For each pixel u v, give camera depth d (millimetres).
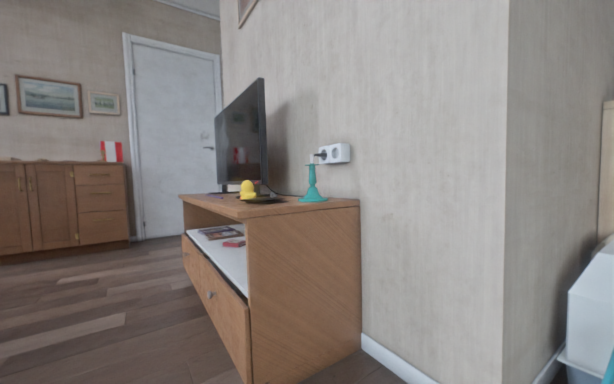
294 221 708
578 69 782
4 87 2091
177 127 2816
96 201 2182
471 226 565
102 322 1094
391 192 742
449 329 620
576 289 603
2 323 1110
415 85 659
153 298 1309
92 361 853
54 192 2040
